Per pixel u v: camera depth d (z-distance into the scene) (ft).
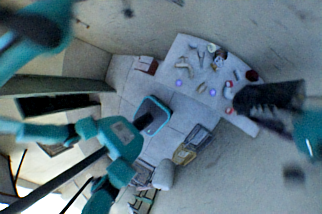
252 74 0.504
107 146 0.916
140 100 3.831
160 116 2.723
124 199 3.201
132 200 3.471
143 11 0.540
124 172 0.609
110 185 0.363
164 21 0.742
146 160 4.714
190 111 3.072
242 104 0.618
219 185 0.712
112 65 4.315
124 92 4.162
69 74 1.788
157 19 0.719
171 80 1.193
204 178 1.335
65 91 1.174
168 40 1.366
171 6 0.389
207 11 0.285
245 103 0.555
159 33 1.165
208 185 0.979
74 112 2.881
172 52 1.088
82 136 0.631
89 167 4.445
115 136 1.027
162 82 1.250
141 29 1.106
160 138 3.822
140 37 1.504
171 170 2.926
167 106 3.083
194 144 3.205
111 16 0.568
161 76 1.237
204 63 0.947
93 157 0.611
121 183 0.457
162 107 2.648
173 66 1.136
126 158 0.862
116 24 0.875
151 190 3.543
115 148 0.850
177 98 3.177
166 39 1.347
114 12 0.477
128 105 4.197
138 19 0.754
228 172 0.801
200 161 2.226
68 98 5.833
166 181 2.161
